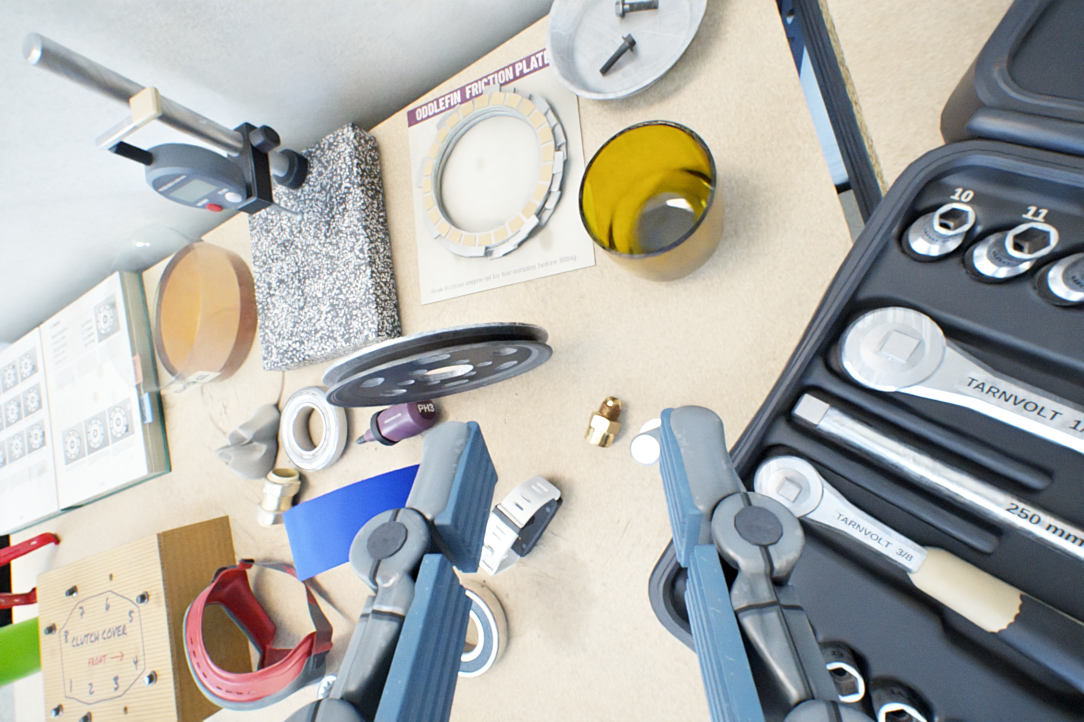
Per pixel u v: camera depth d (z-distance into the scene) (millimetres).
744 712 60
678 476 90
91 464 608
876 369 237
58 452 644
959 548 241
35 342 682
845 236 280
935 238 226
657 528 321
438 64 419
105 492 607
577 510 347
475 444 105
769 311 296
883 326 236
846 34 283
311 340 429
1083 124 202
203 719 451
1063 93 223
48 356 665
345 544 295
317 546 297
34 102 381
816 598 253
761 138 301
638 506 327
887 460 242
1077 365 215
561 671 348
